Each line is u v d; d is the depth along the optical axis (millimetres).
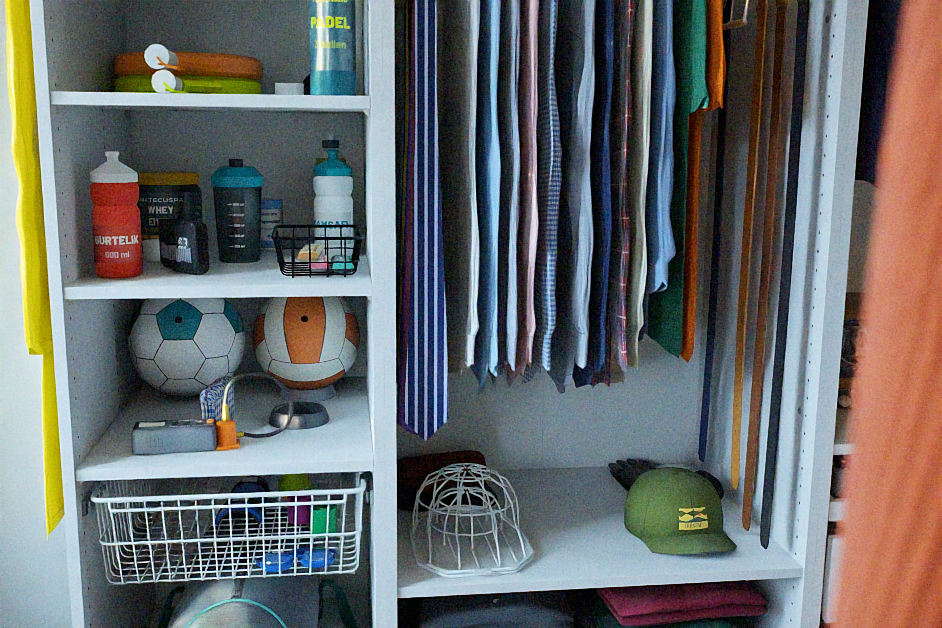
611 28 1577
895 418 240
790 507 1797
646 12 1590
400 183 1948
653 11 1659
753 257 1943
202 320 1823
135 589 1978
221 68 1709
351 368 2147
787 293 1679
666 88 1615
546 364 1639
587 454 2255
